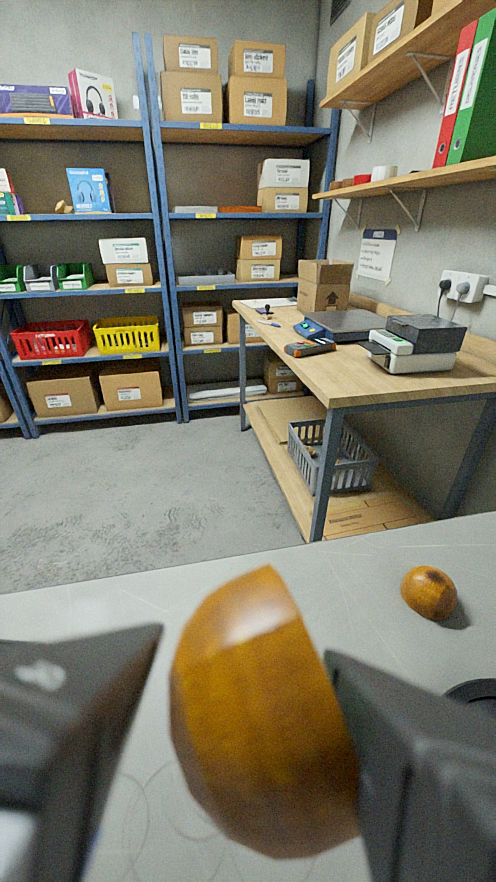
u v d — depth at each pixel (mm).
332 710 60
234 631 70
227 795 58
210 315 2280
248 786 57
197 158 2126
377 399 899
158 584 396
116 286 2079
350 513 1421
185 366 2805
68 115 1662
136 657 61
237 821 58
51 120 1593
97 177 1809
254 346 2367
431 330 933
